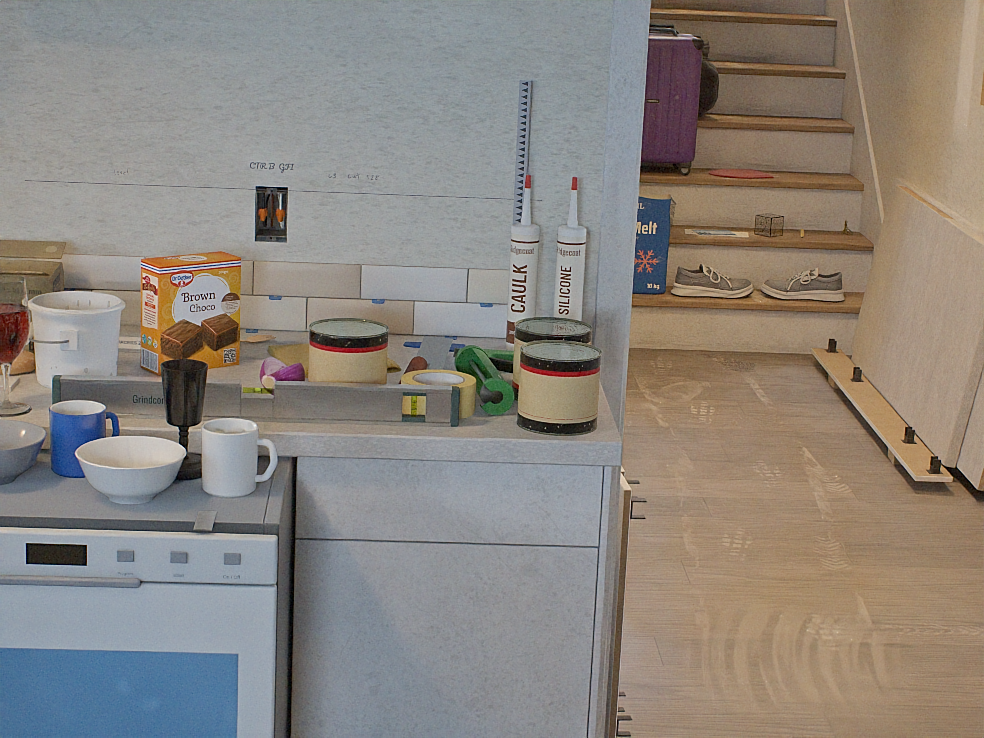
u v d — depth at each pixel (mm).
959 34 6688
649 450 6225
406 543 3039
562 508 3035
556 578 3062
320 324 3152
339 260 3570
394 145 3524
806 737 4222
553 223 3570
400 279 3573
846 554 5363
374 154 3526
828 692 4458
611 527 3699
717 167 8133
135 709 2736
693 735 4206
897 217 7055
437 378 3153
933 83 6990
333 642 3072
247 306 3573
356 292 3575
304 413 3022
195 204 3535
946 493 5933
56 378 2985
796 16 8581
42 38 3454
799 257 7726
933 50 7005
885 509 5757
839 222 7954
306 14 3462
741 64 8409
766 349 7551
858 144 8022
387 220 3556
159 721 2742
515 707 3111
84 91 3479
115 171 3515
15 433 2895
